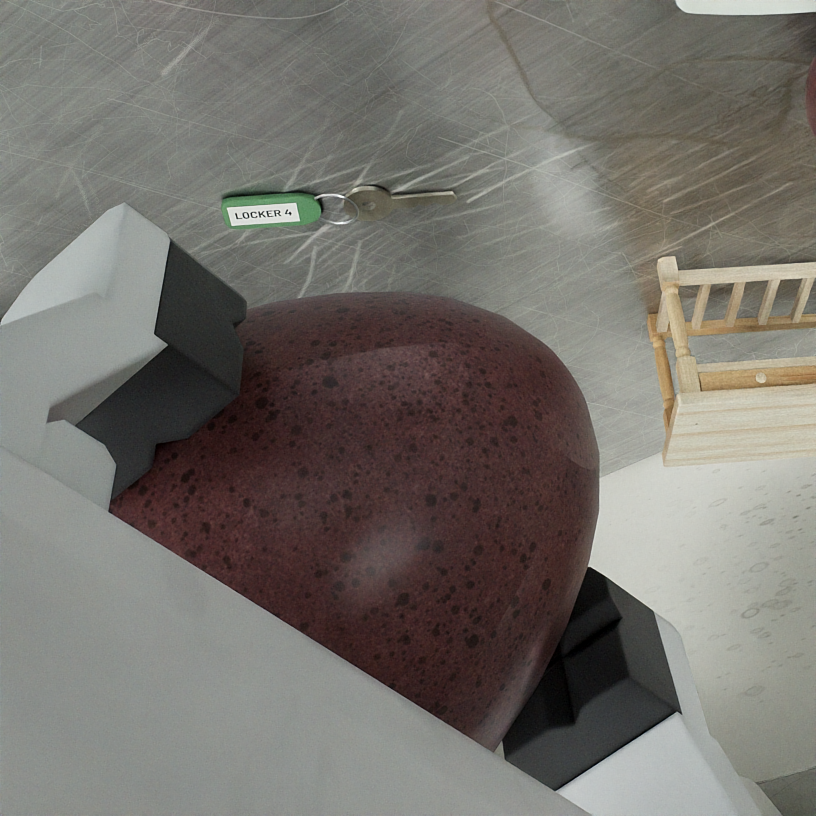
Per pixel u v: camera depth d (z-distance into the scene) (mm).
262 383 123
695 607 797
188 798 66
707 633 785
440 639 118
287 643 81
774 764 724
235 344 117
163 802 65
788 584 765
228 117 568
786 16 551
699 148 615
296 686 78
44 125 561
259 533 115
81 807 61
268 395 122
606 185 631
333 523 116
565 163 614
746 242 680
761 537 790
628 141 606
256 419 120
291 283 670
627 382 784
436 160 604
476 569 119
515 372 128
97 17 515
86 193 599
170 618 73
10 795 58
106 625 69
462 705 121
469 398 123
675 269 676
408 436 120
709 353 766
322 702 79
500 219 644
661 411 817
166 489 118
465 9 530
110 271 109
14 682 62
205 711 71
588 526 131
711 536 812
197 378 111
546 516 124
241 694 74
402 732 84
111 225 117
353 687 84
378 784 79
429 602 117
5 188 591
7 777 59
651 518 845
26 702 62
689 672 151
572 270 685
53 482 74
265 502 116
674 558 822
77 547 71
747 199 650
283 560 115
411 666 117
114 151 578
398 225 640
